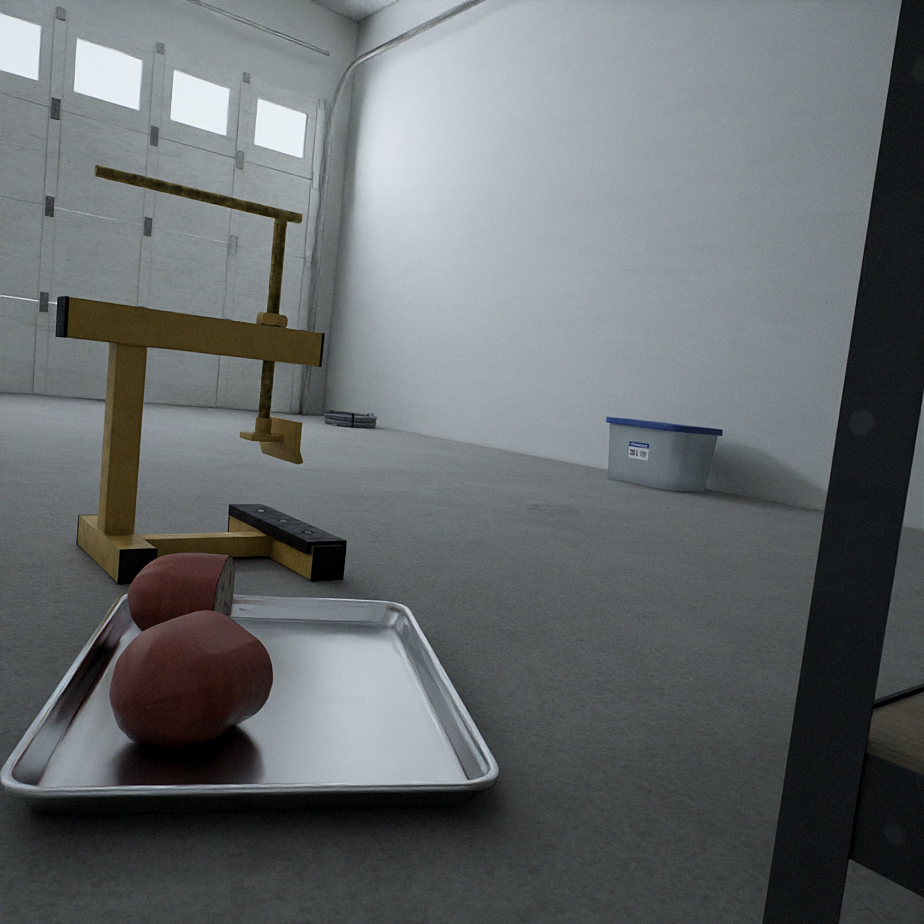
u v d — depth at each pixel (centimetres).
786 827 40.6
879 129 279.3
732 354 322.3
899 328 36.9
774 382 307.8
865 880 53.1
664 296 349.0
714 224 330.3
